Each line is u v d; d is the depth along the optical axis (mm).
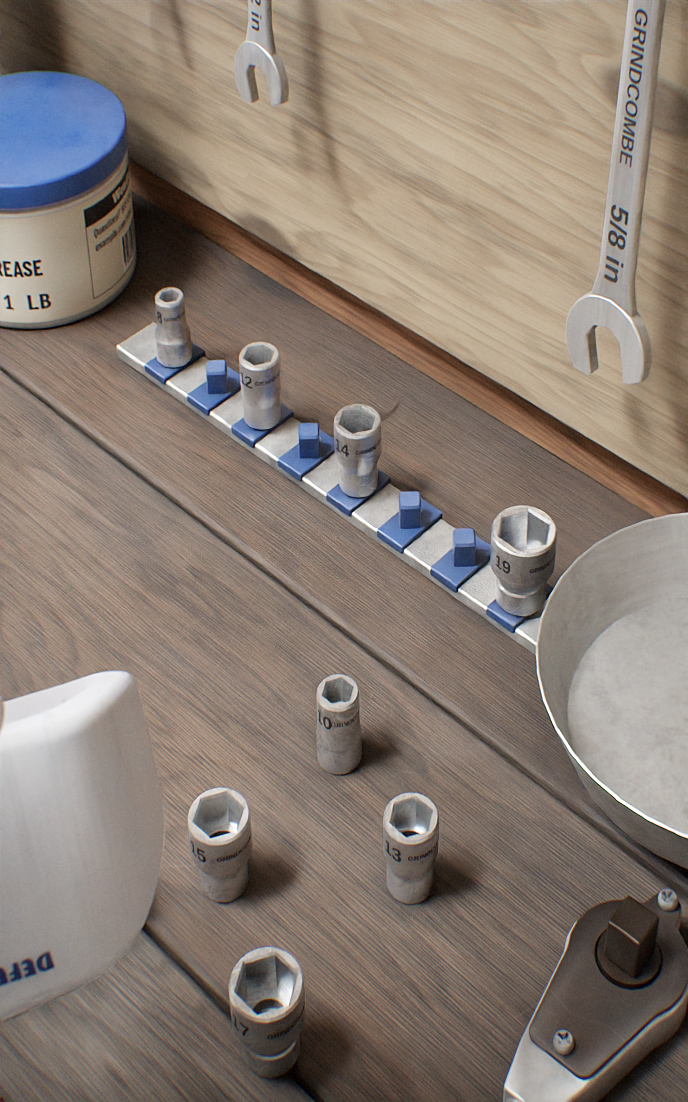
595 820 588
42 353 785
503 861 573
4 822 339
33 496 711
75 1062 519
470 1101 509
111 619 658
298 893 564
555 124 635
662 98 592
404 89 688
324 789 596
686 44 575
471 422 747
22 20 880
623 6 588
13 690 631
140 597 667
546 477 720
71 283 789
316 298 821
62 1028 527
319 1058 519
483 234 690
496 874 569
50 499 710
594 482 717
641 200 588
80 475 721
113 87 844
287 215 783
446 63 664
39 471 723
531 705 625
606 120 615
